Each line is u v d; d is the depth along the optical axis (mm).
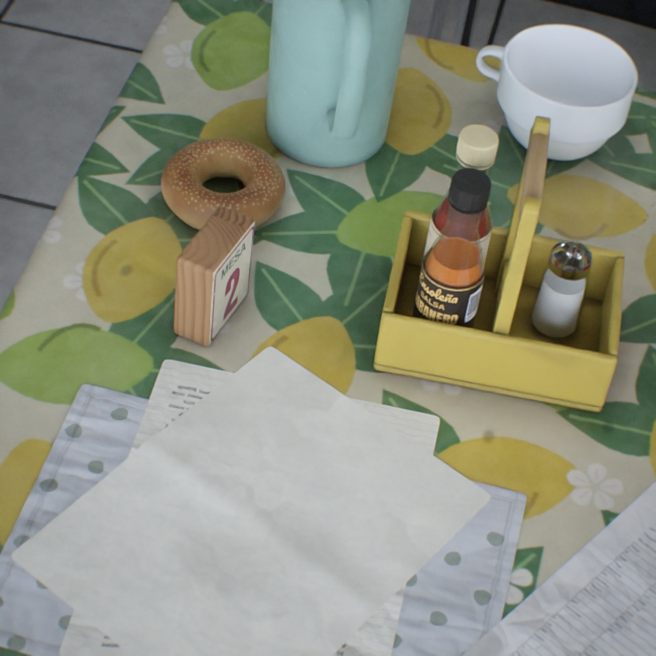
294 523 1191
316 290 1354
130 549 1163
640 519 1225
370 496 1215
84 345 1290
